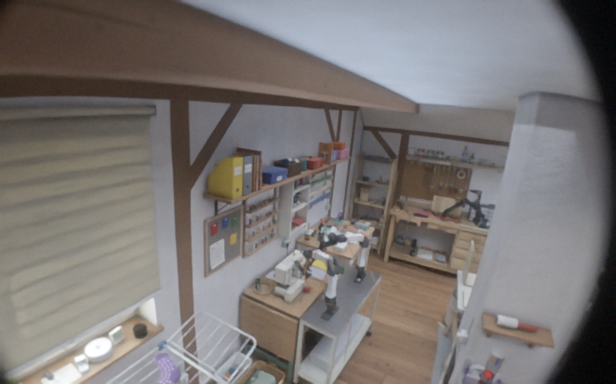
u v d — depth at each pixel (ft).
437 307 11.699
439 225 13.473
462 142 13.740
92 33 1.242
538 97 3.916
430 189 14.762
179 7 1.614
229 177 5.839
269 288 8.499
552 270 4.197
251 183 6.394
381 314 11.231
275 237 8.982
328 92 3.722
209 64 1.910
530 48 1.844
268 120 7.851
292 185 8.806
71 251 3.953
